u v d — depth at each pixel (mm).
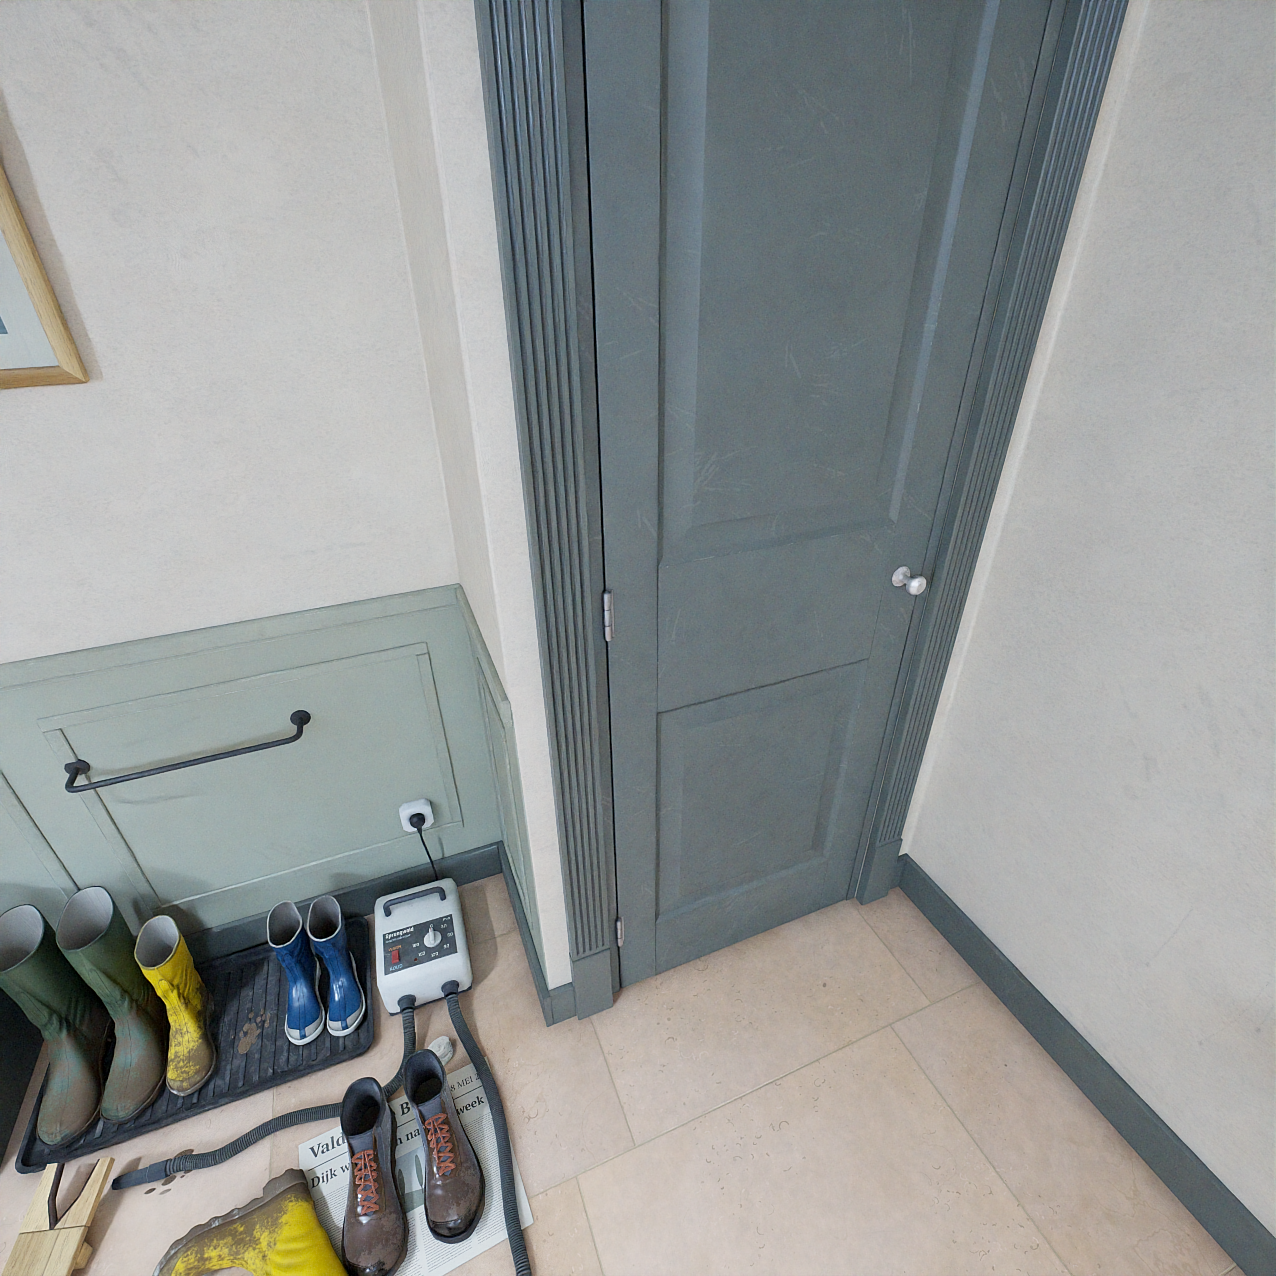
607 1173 1359
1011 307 1114
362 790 1705
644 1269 1230
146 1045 1507
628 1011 1646
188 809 1547
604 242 855
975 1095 1474
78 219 1016
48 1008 1419
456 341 880
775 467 1123
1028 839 1497
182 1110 1459
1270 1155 1144
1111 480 1169
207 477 1245
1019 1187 1328
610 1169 1365
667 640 1207
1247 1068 1152
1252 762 1053
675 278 921
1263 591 994
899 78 900
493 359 871
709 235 904
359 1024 1606
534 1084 1505
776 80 845
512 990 1696
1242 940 1119
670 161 849
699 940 1719
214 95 1008
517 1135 1419
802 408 1088
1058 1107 1450
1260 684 1022
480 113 744
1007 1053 1549
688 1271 1227
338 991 1628
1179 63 957
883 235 999
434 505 1431
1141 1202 1304
